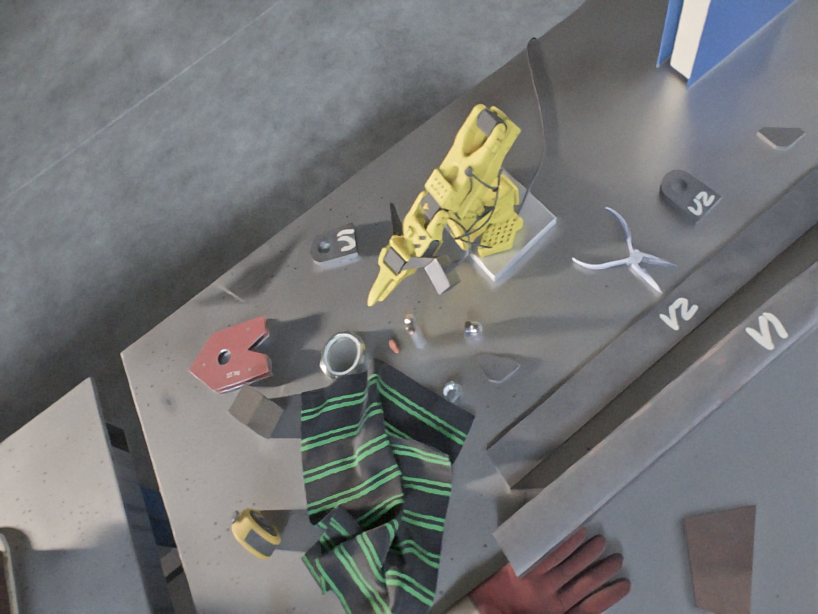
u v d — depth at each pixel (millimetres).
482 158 751
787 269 815
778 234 828
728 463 733
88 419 987
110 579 861
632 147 956
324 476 848
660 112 971
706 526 705
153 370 997
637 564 711
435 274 770
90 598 856
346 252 990
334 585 773
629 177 934
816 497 696
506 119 762
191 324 1018
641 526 727
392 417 861
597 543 714
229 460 895
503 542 701
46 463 970
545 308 876
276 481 863
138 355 1017
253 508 854
